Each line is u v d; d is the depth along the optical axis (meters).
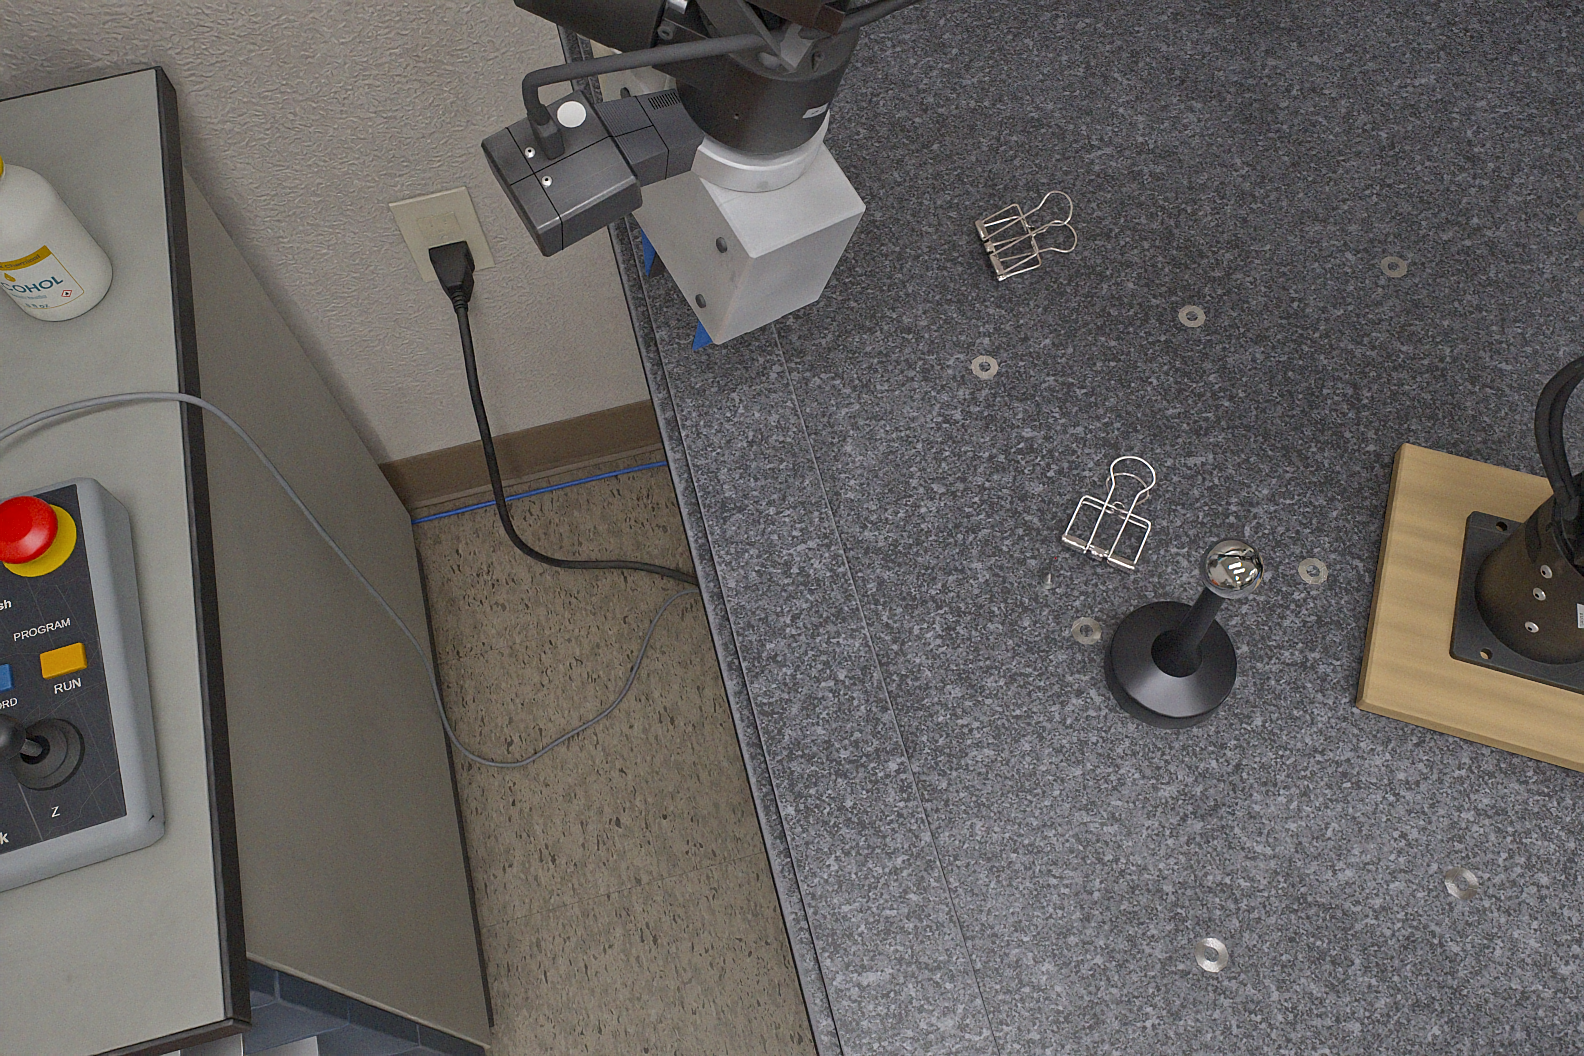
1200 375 0.734
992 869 0.623
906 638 0.674
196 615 0.782
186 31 0.987
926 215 0.787
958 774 0.643
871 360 0.745
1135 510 0.700
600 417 1.580
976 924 0.612
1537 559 0.596
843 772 0.633
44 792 0.697
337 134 1.108
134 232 0.902
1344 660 0.661
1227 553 0.541
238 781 0.814
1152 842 0.626
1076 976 0.601
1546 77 0.817
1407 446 0.696
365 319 1.322
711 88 0.479
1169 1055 0.586
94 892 0.712
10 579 0.735
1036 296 0.760
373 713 1.168
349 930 0.954
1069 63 0.834
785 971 1.393
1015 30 0.847
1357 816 0.628
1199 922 0.610
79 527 0.745
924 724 0.654
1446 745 0.641
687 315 0.748
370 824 1.073
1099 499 0.703
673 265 0.579
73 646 0.718
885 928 0.601
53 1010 0.687
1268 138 0.803
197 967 0.694
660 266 0.664
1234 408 0.724
